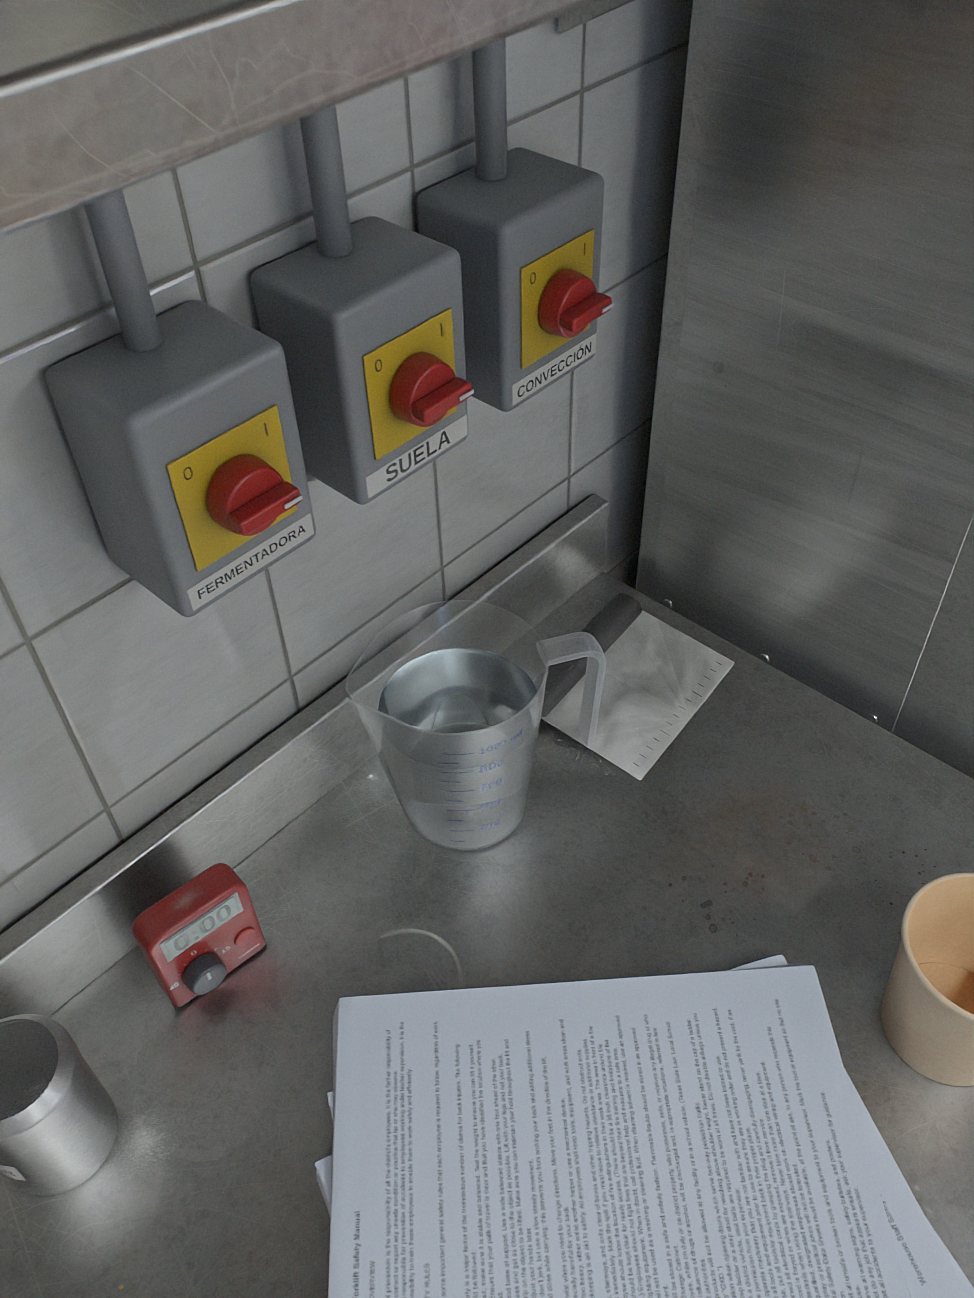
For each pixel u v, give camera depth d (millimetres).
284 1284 597
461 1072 645
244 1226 617
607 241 783
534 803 813
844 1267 568
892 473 743
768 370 767
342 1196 599
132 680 645
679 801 811
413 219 633
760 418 795
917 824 791
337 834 799
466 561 851
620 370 882
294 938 742
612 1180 601
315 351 553
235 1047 690
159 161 212
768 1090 632
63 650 595
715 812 803
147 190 501
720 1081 637
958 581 756
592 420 887
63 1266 606
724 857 776
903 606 799
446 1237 583
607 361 861
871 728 853
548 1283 567
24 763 615
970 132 589
